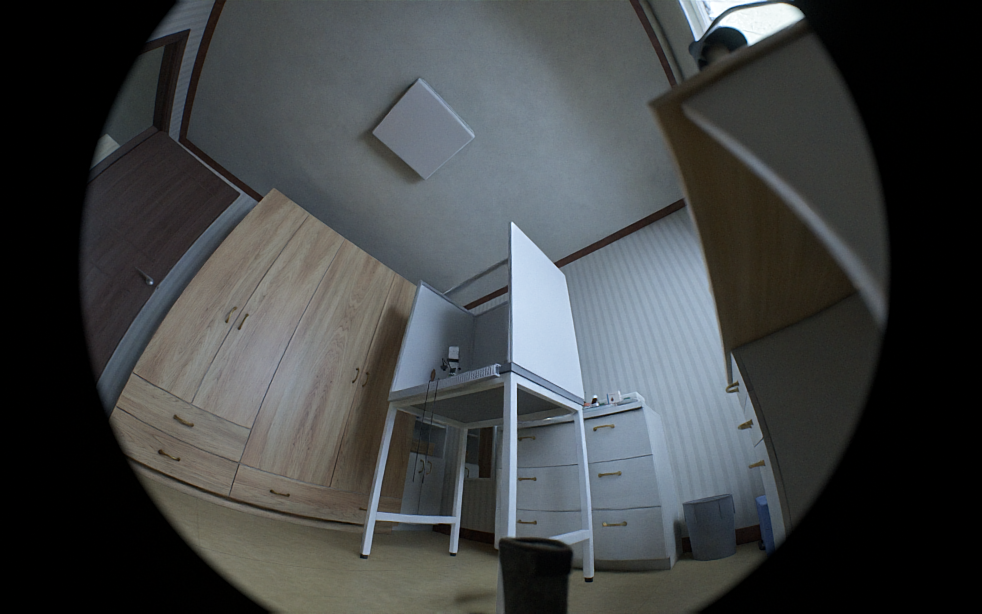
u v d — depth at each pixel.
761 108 0.176
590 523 0.916
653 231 2.168
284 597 0.382
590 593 0.638
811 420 0.423
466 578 0.826
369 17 1.305
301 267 1.849
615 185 2.052
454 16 1.312
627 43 1.333
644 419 1.149
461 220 2.410
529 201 2.224
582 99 1.616
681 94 0.248
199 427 0.991
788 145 0.146
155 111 1.331
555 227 2.402
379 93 1.651
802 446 0.409
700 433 1.219
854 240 0.093
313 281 1.882
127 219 1.151
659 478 0.988
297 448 1.332
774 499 0.436
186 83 1.383
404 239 2.615
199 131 1.765
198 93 1.525
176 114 1.508
